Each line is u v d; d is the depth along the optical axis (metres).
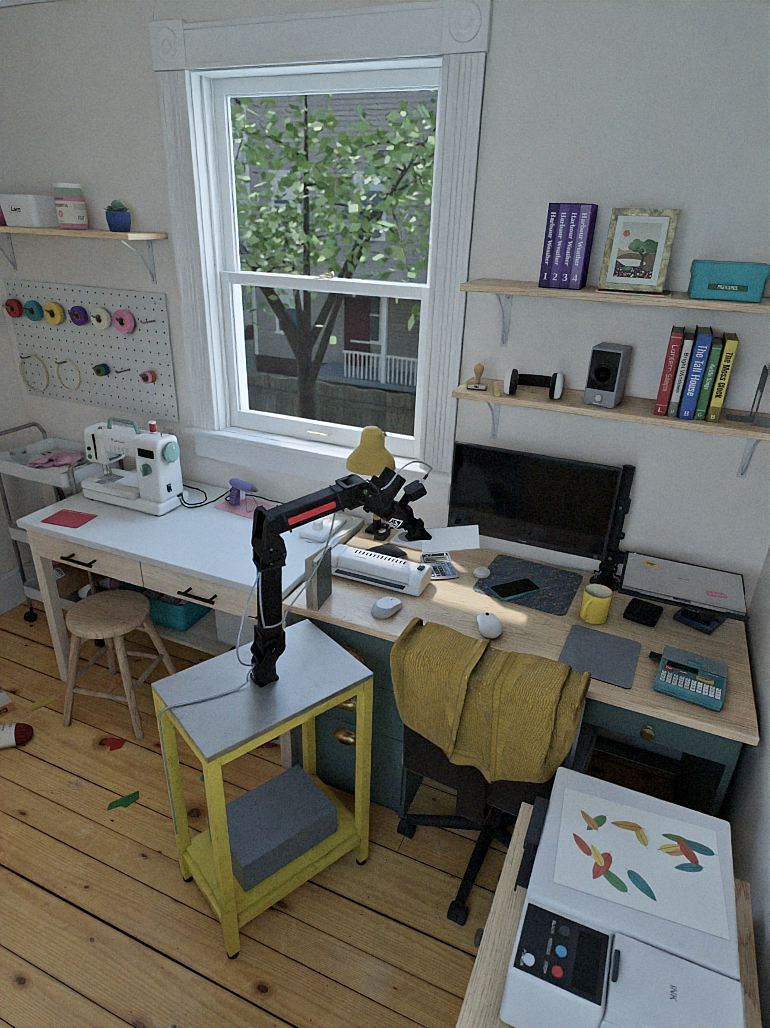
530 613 1.902
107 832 2.034
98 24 2.128
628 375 1.882
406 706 1.514
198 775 2.249
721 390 1.634
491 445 2.137
